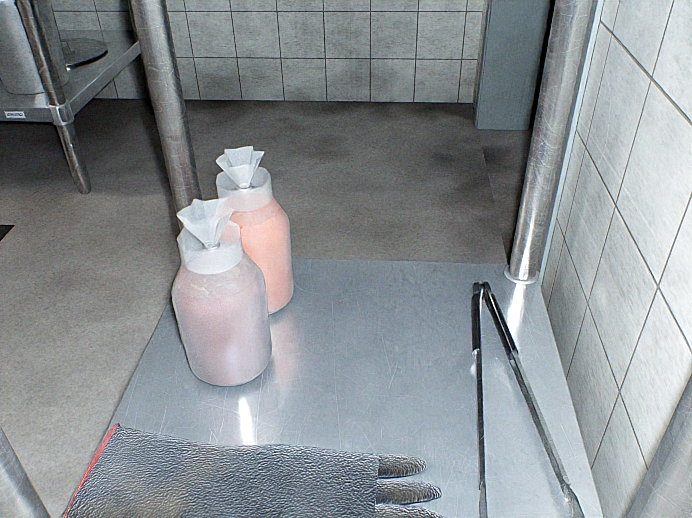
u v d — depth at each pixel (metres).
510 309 0.871
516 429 0.705
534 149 0.802
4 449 0.457
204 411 0.735
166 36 0.754
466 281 0.924
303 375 0.778
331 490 0.625
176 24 2.022
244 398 0.750
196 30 2.028
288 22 1.989
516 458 0.674
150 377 0.781
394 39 1.994
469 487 0.647
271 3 1.958
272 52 2.051
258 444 0.696
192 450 0.667
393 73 2.061
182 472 0.643
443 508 0.628
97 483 0.634
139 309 1.269
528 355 0.799
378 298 0.896
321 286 0.921
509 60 1.798
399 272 0.945
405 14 1.945
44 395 1.087
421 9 1.932
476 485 0.649
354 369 0.785
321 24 1.984
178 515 0.606
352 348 0.815
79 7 2.014
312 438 0.701
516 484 0.649
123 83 2.160
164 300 1.291
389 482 0.634
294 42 2.026
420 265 0.958
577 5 0.686
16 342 1.198
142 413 0.735
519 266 0.908
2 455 0.455
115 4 1.999
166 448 0.670
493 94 1.862
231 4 1.970
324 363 0.794
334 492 0.623
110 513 0.607
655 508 0.411
